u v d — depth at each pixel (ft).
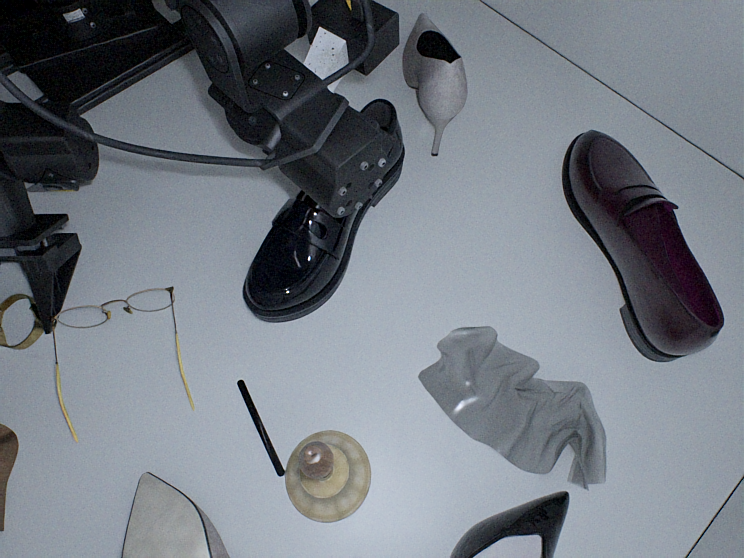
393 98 2.312
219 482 1.628
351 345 1.822
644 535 1.574
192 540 1.362
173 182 2.110
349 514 1.580
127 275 1.931
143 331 1.838
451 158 2.173
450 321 1.863
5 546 1.547
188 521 1.406
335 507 1.547
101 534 1.563
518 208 2.070
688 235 2.023
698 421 1.720
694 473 1.650
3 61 2.290
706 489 1.630
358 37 1.337
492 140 2.215
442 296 1.905
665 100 2.186
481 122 2.257
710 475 1.648
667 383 1.773
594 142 2.033
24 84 2.330
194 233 2.009
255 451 1.668
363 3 1.277
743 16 1.778
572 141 2.156
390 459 1.661
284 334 1.837
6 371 1.773
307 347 1.818
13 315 1.860
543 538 1.432
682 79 2.075
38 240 1.650
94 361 1.790
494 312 1.879
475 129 2.240
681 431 1.706
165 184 2.106
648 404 1.742
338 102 1.178
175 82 2.342
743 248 2.001
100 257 1.962
